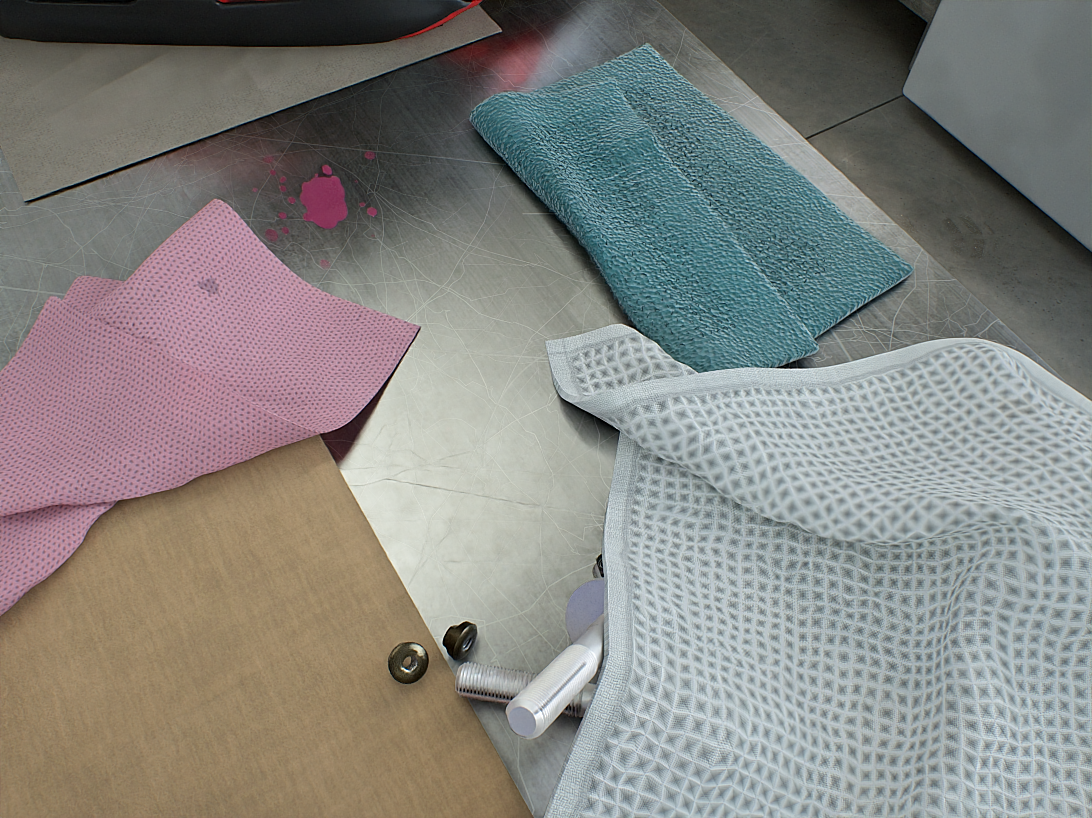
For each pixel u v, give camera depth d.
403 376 0.397
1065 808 0.297
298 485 0.363
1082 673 0.314
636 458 0.375
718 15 1.831
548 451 0.379
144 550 0.347
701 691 0.294
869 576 0.351
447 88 0.496
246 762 0.308
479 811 0.302
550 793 0.310
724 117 0.482
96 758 0.307
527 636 0.338
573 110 0.473
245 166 0.461
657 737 0.287
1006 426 0.368
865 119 1.680
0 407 0.372
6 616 0.332
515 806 0.303
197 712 0.316
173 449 0.352
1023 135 1.476
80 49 0.503
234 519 0.354
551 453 0.379
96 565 0.343
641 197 0.444
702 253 0.425
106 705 0.316
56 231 0.435
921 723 0.315
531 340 0.409
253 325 0.396
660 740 0.287
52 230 0.436
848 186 0.465
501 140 0.459
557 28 0.526
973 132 1.557
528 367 0.401
